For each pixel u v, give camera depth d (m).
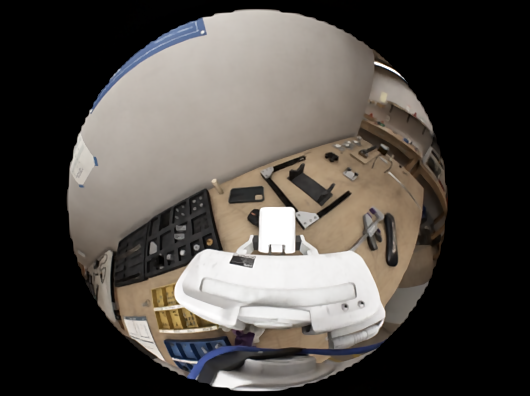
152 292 0.211
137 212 0.370
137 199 0.334
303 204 0.372
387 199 0.306
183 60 0.117
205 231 0.330
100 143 0.112
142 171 0.282
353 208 0.324
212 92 0.230
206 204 0.400
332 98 0.374
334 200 0.359
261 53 0.170
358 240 0.256
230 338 0.154
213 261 0.102
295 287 0.069
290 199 0.393
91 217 0.183
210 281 0.081
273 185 0.428
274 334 0.156
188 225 0.353
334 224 0.307
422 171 0.475
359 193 0.355
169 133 0.258
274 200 0.401
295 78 0.267
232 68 0.192
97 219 0.218
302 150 0.600
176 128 0.260
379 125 0.973
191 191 0.471
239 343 0.129
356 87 0.327
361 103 0.438
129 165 0.235
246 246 0.134
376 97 0.814
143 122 0.185
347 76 0.267
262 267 0.093
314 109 0.406
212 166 0.435
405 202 0.266
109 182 0.206
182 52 0.095
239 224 0.363
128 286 0.219
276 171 0.497
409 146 0.568
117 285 0.190
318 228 0.311
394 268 0.159
